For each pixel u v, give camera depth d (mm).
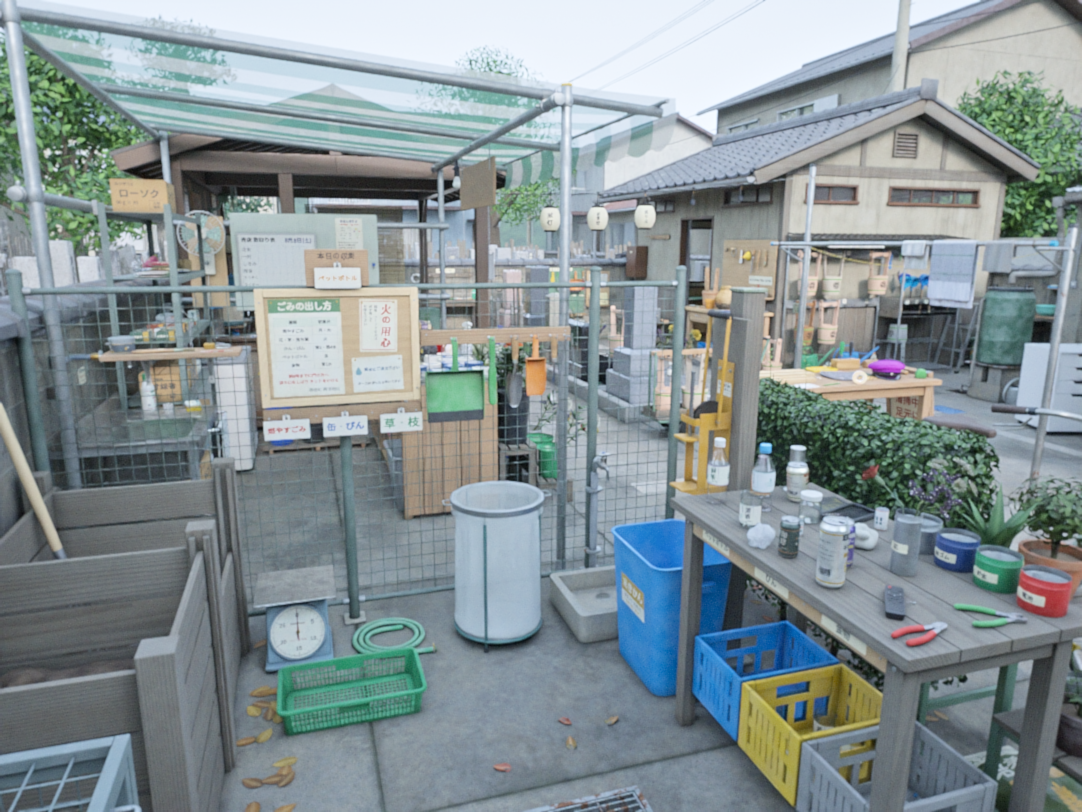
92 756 1061
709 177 9363
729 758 2374
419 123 4406
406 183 7754
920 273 9680
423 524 4350
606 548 4017
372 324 2966
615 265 12826
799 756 1960
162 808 1556
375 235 5964
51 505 2627
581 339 8197
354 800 2187
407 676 2812
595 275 3226
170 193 3881
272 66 3208
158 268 4055
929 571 1885
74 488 2918
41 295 2758
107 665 2091
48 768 1056
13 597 2056
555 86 3262
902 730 1574
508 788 2239
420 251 9550
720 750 2412
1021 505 2135
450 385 3090
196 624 1948
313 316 2892
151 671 1490
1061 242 7533
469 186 4845
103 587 2121
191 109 4465
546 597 3455
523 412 4541
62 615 2104
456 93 3457
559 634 3127
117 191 3664
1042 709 1712
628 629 2855
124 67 3451
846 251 9210
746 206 9625
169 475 3155
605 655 2968
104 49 3156
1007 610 1685
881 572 1878
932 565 1921
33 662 2107
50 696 1496
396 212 9406
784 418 2952
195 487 2783
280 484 5061
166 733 1525
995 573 1763
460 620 3161
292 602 2787
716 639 2474
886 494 2399
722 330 2705
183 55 3141
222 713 2253
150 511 2753
